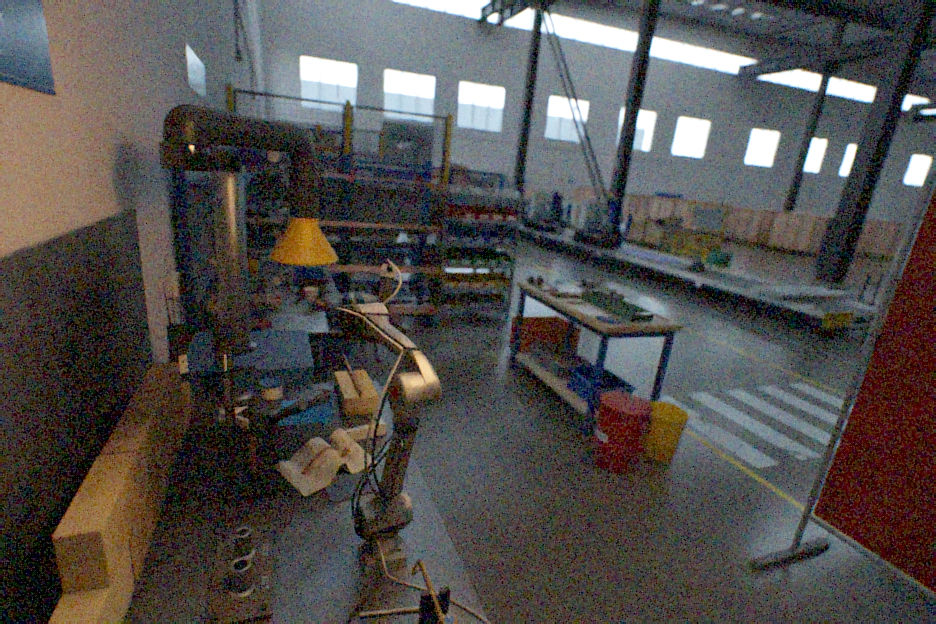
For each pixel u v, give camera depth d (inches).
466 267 213.90
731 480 113.66
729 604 79.00
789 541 94.99
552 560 84.74
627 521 96.41
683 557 88.26
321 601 36.67
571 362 157.74
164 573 37.82
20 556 30.56
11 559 29.54
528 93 843.51
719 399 158.37
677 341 215.95
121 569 33.37
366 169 195.13
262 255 156.74
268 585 37.06
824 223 617.53
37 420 33.14
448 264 211.07
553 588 78.93
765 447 130.29
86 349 41.88
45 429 34.23
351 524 44.76
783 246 651.40
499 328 211.23
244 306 73.46
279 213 155.99
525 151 874.36
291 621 34.87
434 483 102.62
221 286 71.55
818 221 613.01
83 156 43.59
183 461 51.52
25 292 32.01
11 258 30.43
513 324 179.95
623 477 110.92
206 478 49.19
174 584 36.95
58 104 38.78
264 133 55.25
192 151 46.21
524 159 878.58
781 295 276.97
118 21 54.54
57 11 39.02
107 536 30.75
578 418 136.82
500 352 182.54
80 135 43.03
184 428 55.87
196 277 88.97
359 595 37.48
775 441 134.01
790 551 90.40
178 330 60.23
